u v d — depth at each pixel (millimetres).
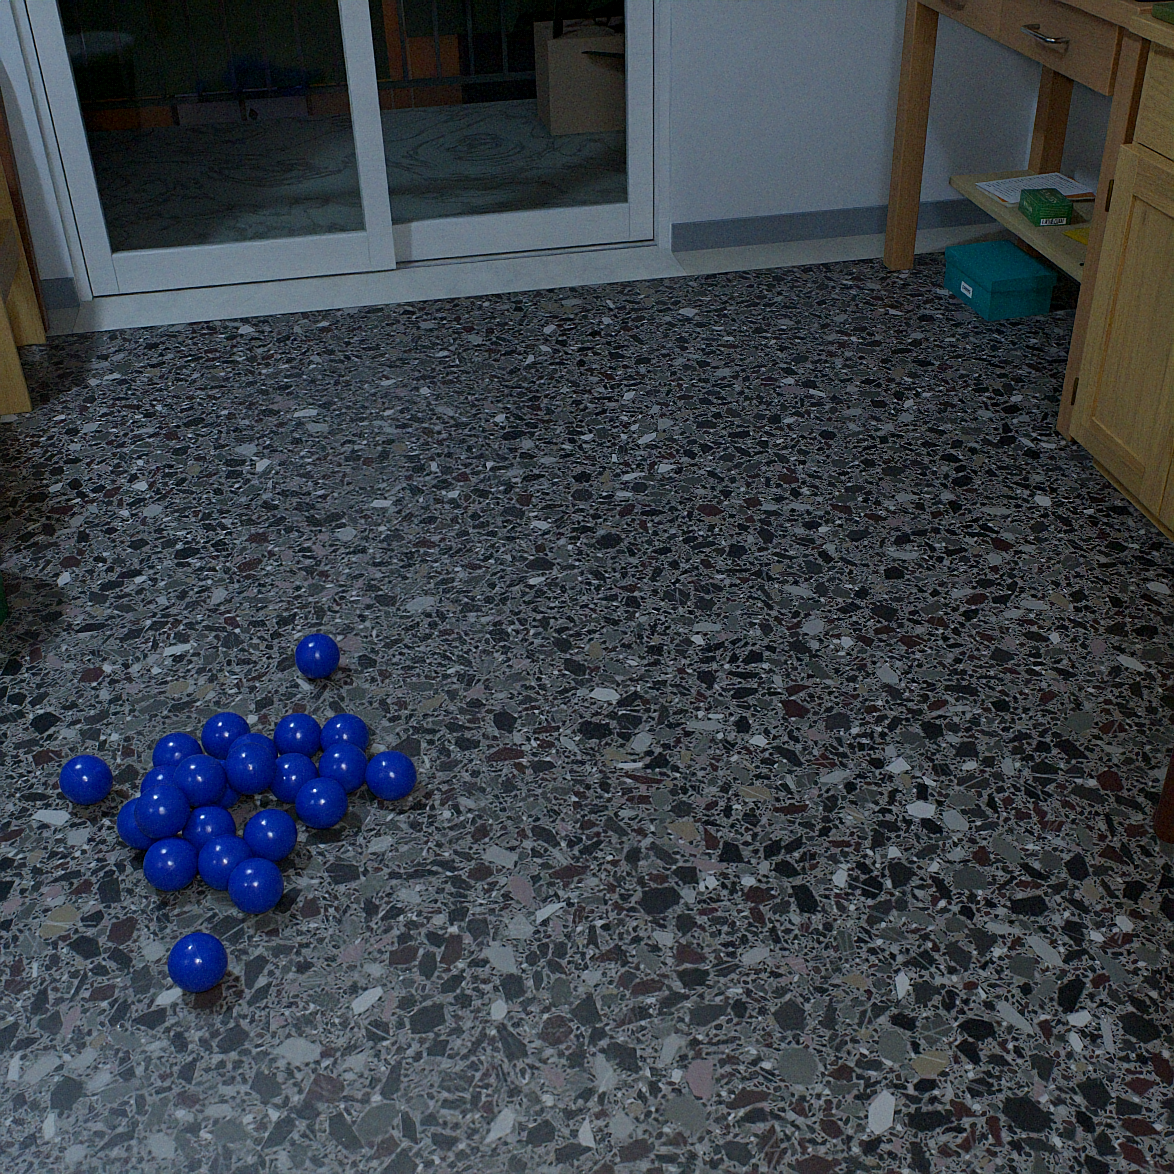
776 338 2991
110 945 1603
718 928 1600
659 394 2777
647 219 3475
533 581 2219
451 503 2435
